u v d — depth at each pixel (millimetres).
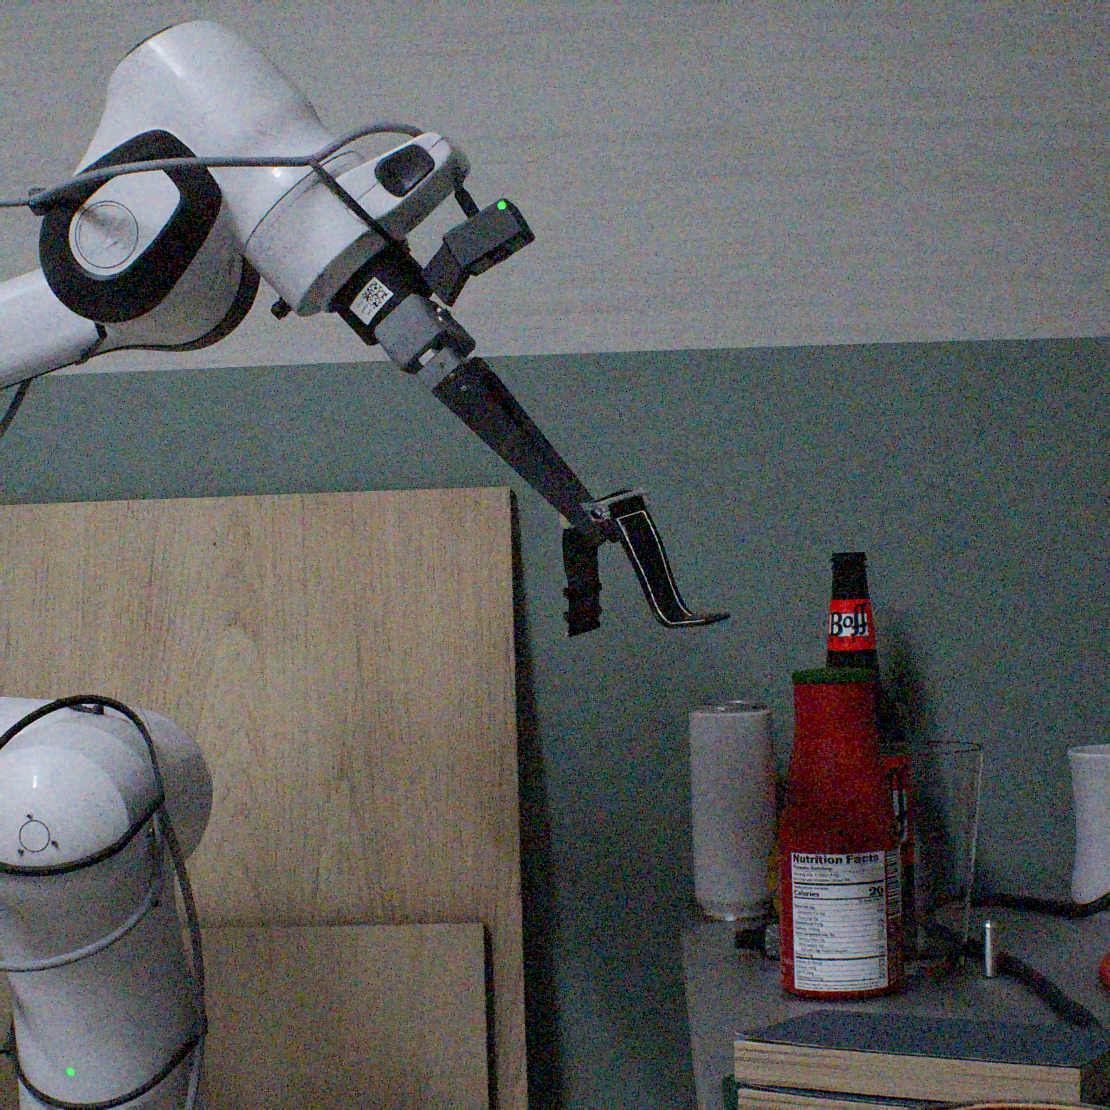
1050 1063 1042
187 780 1326
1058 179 1865
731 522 1875
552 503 1232
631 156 1877
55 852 1192
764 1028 1149
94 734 1243
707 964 1580
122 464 1892
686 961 1597
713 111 1874
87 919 1222
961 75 1867
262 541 1871
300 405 1886
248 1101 1802
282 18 1886
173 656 1863
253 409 1888
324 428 1886
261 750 1851
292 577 1867
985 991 1445
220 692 1858
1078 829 1757
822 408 1872
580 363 1879
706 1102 1189
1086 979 1467
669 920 1878
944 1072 1067
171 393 1890
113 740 1248
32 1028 1274
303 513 1873
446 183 1282
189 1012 1300
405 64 1882
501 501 1868
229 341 1888
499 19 1880
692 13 1874
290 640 1861
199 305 1312
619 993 1880
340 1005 1809
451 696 1851
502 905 1829
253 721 1854
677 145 1875
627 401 1878
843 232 1871
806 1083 1104
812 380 1873
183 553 1873
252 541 1872
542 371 1880
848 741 1448
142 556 1874
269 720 1854
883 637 1872
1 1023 1832
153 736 1313
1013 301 1867
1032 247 1866
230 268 1333
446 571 1863
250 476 1888
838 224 1871
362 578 1865
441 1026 1804
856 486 1872
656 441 1877
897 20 1869
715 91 1874
